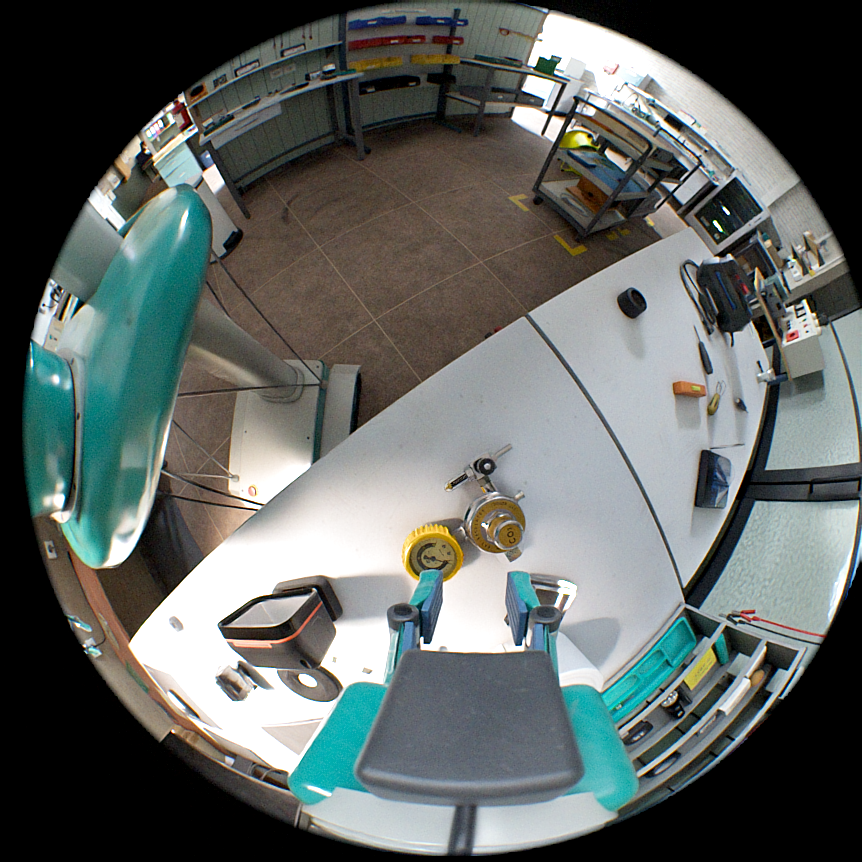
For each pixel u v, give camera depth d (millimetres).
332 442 844
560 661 223
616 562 328
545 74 621
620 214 1174
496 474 322
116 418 79
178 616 222
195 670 198
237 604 255
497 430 328
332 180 1145
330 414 853
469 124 1397
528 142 1433
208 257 153
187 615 228
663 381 374
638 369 368
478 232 1186
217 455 917
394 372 1052
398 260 1113
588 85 953
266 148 823
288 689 240
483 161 1298
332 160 1174
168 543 797
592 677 200
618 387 358
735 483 387
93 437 61
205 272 155
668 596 334
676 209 1673
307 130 888
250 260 1028
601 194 1041
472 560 307
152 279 88
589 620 313
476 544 249
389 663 73
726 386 410
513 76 853
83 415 53
